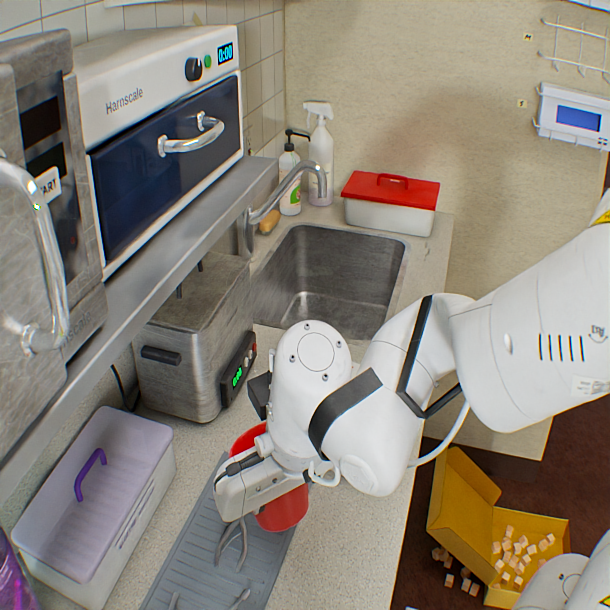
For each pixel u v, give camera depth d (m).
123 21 0.864
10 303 0.307
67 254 0.394
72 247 0.399
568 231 1.601
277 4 1.538
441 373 0.517
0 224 0.290
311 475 0.557
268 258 1.458
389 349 0.498
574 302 0.288
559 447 2.182
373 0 1.510
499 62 1.466
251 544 0.777
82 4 0.750
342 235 1.594
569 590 0.408
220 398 0.985
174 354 0.904
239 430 0.968
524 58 1.435
